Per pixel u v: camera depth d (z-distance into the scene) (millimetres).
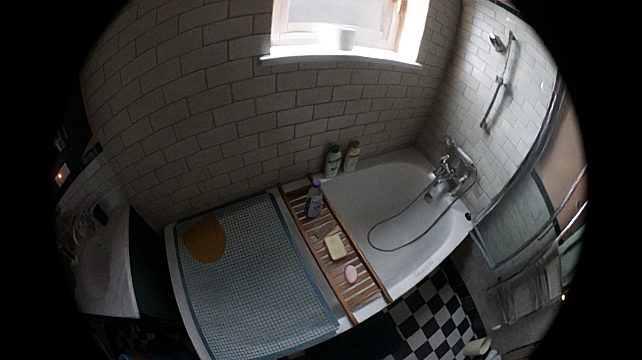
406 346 988
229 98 558
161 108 434
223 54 427
